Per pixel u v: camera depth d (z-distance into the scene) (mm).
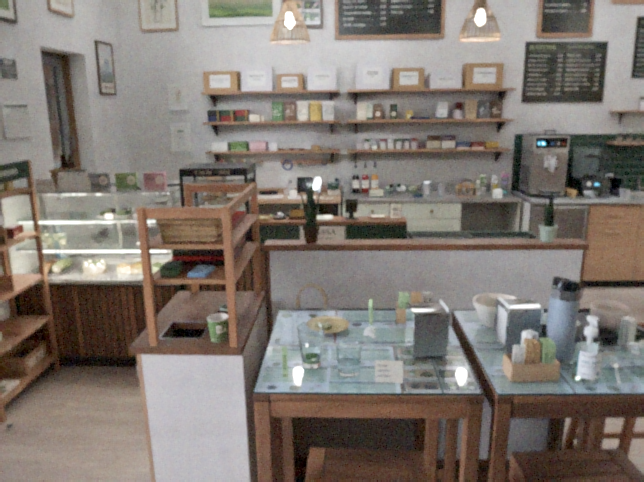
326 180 5760
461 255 2376
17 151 3774
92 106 4933
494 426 1435
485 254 2370
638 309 4752
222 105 5613
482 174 5671
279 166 5745
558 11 5227
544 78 5391
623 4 5197
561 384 1459
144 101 5636
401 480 1555
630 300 4975
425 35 5333
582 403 1408
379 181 5738
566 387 1443
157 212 1842
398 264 2398
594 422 2058
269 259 2419
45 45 4124
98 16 5035
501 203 5724
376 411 1439
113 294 3667
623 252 5191
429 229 5353
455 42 5359
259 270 2482
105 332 3732
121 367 3830
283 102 5578
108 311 3700
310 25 5358
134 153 5777
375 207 5314
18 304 3715
